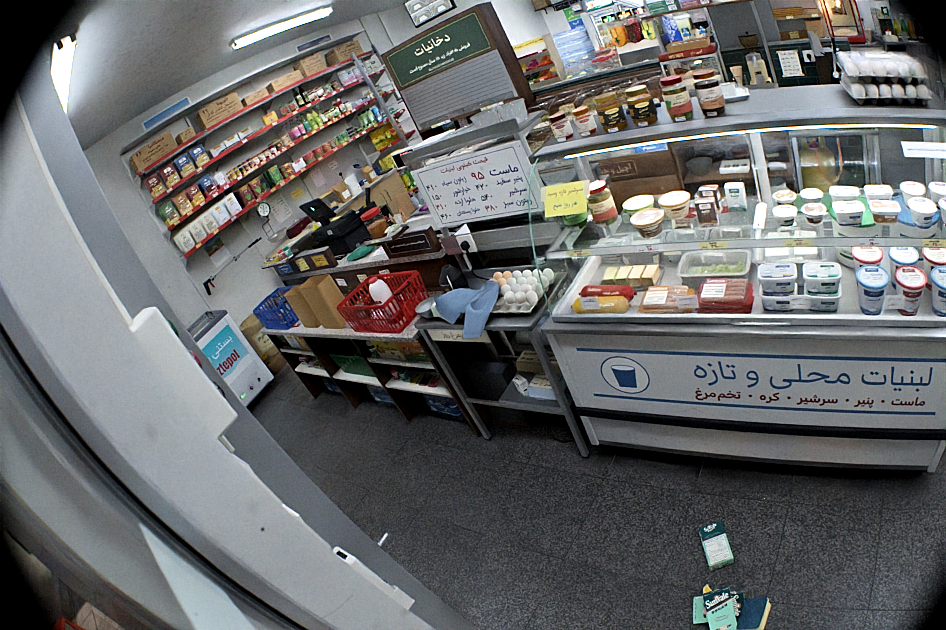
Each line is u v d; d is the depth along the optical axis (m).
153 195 3.301
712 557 1.379
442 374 2.241
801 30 3.781
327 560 0.495
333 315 2.452
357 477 2.578
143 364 0.343
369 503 2.369
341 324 2.480
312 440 3.066
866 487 1.267
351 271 2.725
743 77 2.670
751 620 1.086
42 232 0.255
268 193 4.220
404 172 5.793
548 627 1.470
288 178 4.383
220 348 3.568
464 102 3.833
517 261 2.689
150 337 0.398
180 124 3.600
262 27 3.277
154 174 3.300
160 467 0.351
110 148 3.058
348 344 3.115
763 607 1.101
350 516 2.338
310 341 2.883
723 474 1.670
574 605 1.507
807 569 1.181
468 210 1.979
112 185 3.138
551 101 3.556
